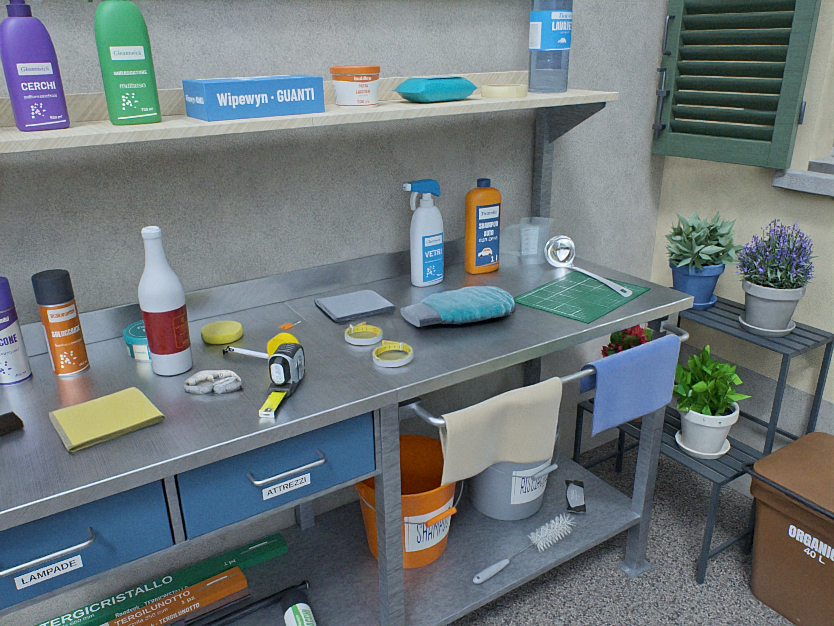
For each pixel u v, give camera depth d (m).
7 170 1.310
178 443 1.105
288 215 1.649
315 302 1.676
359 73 1.415
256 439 1.135
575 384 2.439
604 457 2.398
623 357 1.520
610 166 2.191
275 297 1.680
